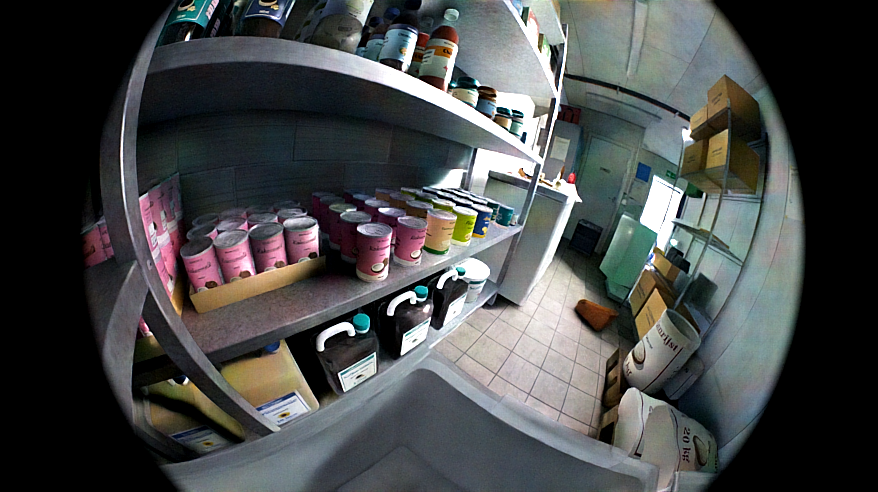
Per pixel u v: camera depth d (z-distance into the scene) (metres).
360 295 0.380
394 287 0.454
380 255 0.407
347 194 0.624
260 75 0.135
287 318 0.272
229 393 0.133
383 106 0.390
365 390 0.138
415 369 0.179
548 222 1.141
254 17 0.062
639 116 1.900
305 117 0.485
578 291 1.787
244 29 0.065
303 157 0.545
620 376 0.695
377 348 0.552
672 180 2.610
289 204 0.437
